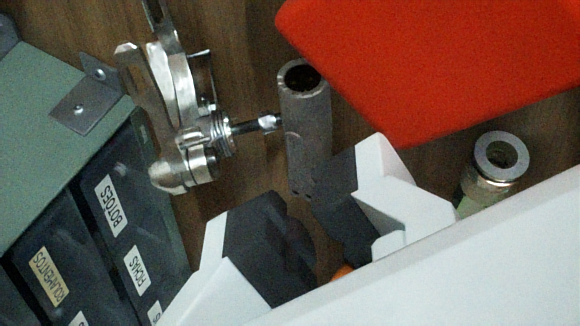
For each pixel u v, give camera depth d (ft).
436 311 0.343
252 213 0.545
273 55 1.480
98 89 1.913
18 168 1.816
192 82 1.566
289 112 1.416
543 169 1.294
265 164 1.786
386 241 0.438
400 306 0.357
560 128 1.209
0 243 1.716
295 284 0.536
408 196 0.459
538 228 0.345
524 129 1.253
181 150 1.338
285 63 1.477
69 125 1.861
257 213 0.541
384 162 0.510
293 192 1.586
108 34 1.763
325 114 1.431
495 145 1.273
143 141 1.985
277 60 1.484
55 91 1.929
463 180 1.299
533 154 1.282
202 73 1.662
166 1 1.514
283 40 1.432
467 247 0.360
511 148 1.266
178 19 1.569
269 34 1.442
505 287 0.332
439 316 0.340
